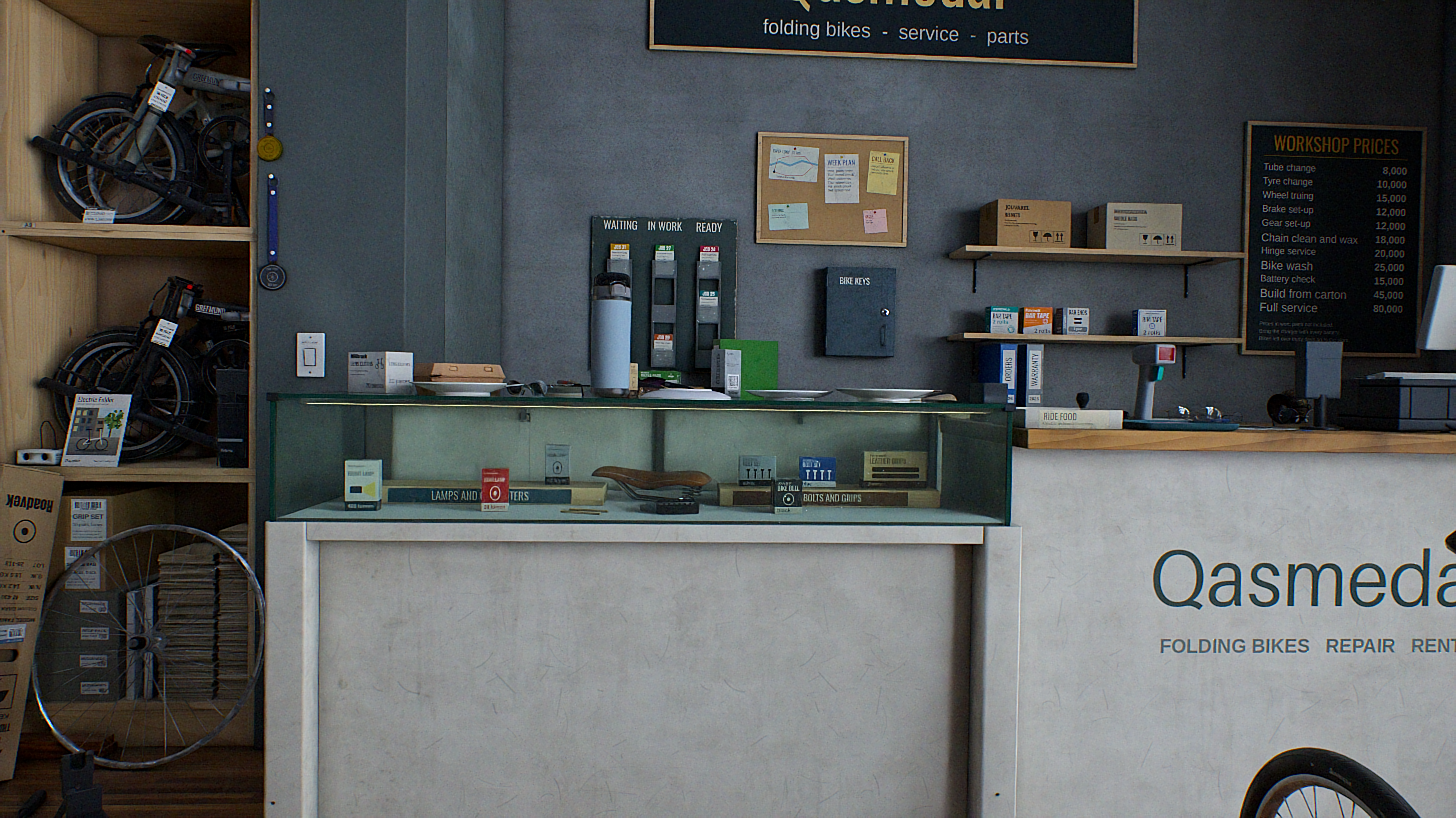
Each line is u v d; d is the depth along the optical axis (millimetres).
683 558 1901
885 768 1937
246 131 2744
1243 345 4090
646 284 3923
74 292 2769
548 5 3891
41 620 2485
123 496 2606
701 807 1914
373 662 1865
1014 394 3746
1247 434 1888
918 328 4019
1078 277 4059
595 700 1895
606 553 1890
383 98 2514
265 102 2489
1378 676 2001
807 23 3945
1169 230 3851
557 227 3912
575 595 1888
